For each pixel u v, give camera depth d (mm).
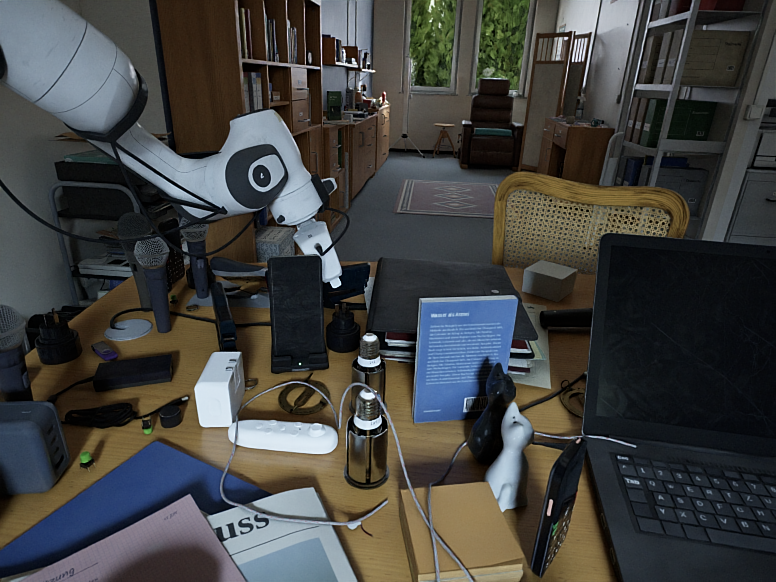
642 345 597
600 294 608
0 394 655
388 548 462
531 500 521
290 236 2614
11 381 549
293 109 2863
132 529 443
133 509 484
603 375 601
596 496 519
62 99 532
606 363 601
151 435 592
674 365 590
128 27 2038
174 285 1008
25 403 501
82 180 1848
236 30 2018
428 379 607
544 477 552
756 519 488
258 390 684
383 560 450
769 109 2684
